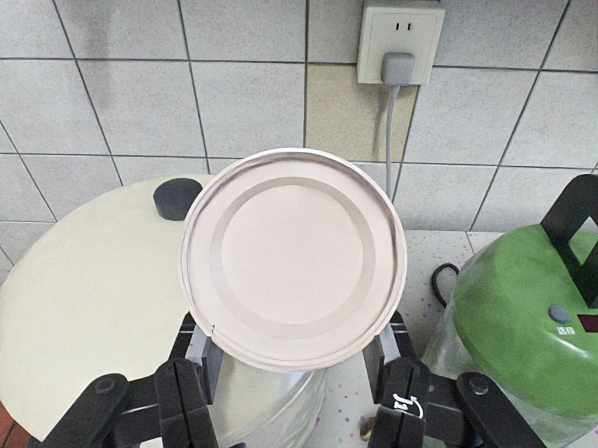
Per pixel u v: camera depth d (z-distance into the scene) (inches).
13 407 9.89
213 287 5.44
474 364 12.14
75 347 10.19
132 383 4.72
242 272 5.70
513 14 18.14
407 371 4.60
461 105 21.43
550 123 21.97
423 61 18.32
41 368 9.90
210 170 25.00
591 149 23.06
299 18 18.55
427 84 20.66
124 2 18.26
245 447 10.64
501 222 27.47
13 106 22.20
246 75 20.60
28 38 19.49
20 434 46.06
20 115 22.59
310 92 21.19
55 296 11.29
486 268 11.92
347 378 19.16
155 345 10.25
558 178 24.66
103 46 19.72
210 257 5.41
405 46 17.87
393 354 4.99
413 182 25.21
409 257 24.70
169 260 12.11
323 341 5.58
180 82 20.99
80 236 12.97
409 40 17.68
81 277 11.74
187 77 20.78
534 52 19.32
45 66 20.51
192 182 14.02
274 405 10.29
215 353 5.52
